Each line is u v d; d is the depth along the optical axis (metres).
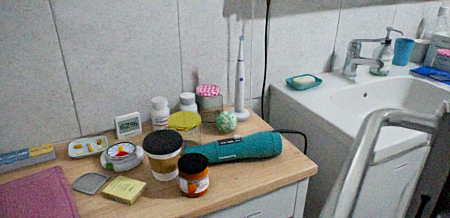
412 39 1.434
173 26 0.900
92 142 0.879
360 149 0.359
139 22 0.852
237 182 0.761
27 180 0.730
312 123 0.994
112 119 0.933
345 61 1.210
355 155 0.350
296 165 0.823
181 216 0.673
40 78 0.799
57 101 0.841
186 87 1.002
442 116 0.408
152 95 0.960
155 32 0.884
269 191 0.795
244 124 0.994
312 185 1.062
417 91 1.230
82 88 0.856
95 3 0.785
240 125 0.988
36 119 0.835
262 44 1.068
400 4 1.299
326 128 0.936
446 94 1.141
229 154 0.798
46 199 0.684
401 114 0.439
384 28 1.316
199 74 1.004
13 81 0.774
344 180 0.314
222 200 0.712
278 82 1.157
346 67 1.210
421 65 1.347
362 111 1.212
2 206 0.667
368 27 1.269
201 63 0.991
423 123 0.428
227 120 0.913
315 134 0.993
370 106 1.226
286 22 1.074
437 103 1.170
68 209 0.657
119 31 0.838
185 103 0.925
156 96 0.968
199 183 0.694
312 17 1.117
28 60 0.770
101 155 0.808
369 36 1.294
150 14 0.857
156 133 0.752
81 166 0.799
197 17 0.922
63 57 0.803
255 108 1.174
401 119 0.438
